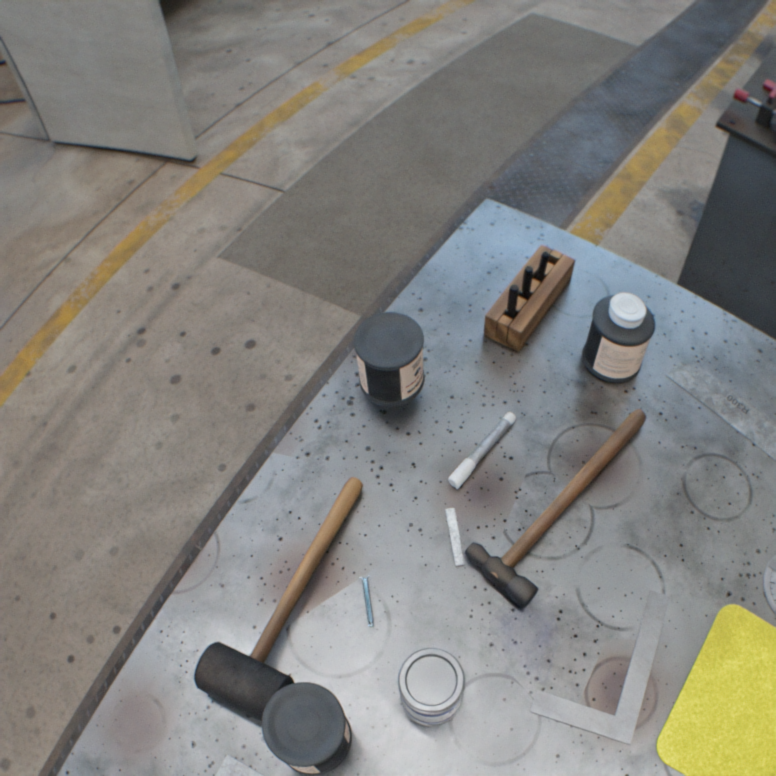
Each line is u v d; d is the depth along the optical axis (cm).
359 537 102.7
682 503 105.0
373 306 213.9
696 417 108.9
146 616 187.8
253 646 98.5
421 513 103.7
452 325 112.3
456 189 228.8
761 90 136.9
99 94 204.4
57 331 212.6
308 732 83.3
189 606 99.8
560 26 269.1
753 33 281.7
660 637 99.8
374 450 106.2
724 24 282.3
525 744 95.8
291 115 242.0
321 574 101.2
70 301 216.0
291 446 106.2
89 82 198.7
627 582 101.7
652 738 96.3
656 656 99.1
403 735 95.9
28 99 220.7
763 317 181.8
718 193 153.3
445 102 244.3
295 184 229.3
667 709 97.3
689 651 99.4
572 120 242.7
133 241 222.9
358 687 97.4
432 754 95.3
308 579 98.4
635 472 106.1
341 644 98.8
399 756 95.2
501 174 231.4
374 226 223.2
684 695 97.5
